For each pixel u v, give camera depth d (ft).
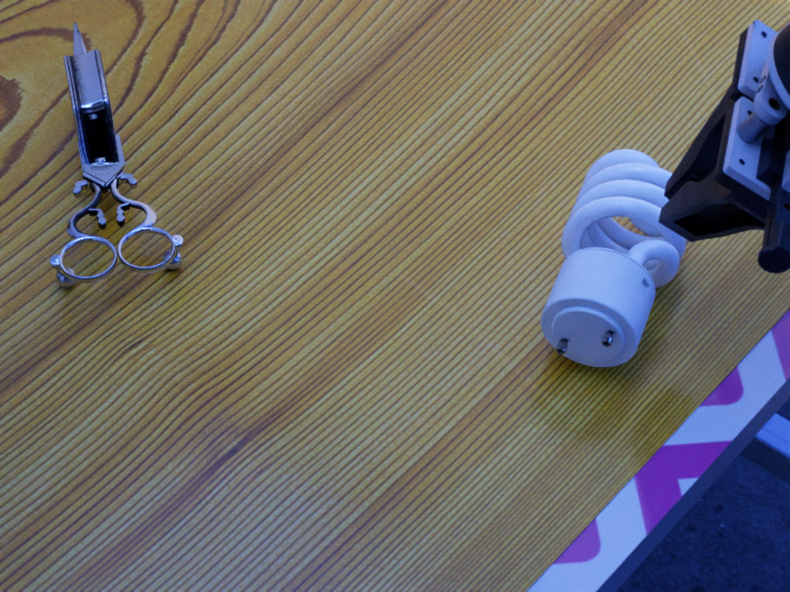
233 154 3.213
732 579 5.575
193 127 3.255
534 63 3.363
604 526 2.725
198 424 2.839
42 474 2.779
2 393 2.877
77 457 2.799
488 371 2.907
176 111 3.281
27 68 3.352
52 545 2.698
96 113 3.094
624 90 3.318
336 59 3.369
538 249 3.072
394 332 2.957
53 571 2.670
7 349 2.933
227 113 3.278
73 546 2.697
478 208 3.131
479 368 2.910
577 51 3.384
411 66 3.357
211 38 3.405
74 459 2.797
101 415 2.850
